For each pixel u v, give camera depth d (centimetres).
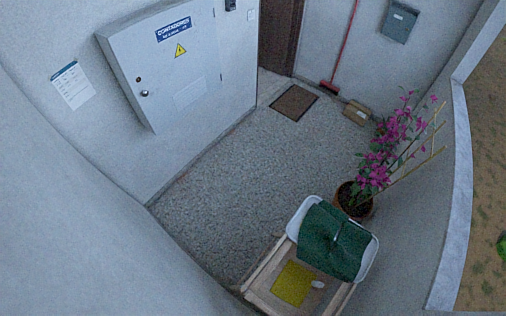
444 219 55.9
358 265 75.2
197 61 101.1
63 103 69.1
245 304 124.0
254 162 194.1
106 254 37.6
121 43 63.0
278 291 88.1
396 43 150.4
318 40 206.5
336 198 145.0
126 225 71.5
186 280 75.4
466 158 66.9
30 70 49.0
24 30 39.2
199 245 151.8
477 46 78.9
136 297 32.8
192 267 111.0
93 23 61.1
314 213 88.1
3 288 9.1
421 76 152.7
